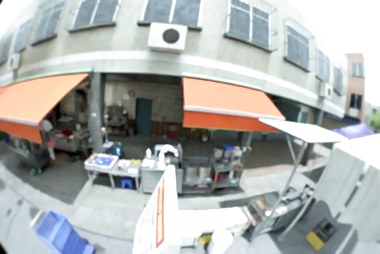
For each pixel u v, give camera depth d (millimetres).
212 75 3165
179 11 2558
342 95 4465
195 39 2850
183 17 2625
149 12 2433
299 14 3003
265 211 1848
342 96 4655
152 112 6942
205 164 3404
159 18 2532
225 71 3192
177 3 2478
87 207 2016
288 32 3145
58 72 2222
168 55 2852
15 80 1605
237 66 3209
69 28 1992
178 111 7189
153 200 1472
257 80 3410
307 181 3839
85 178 2879
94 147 3058
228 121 2354
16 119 885
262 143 8148
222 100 2548
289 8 2895
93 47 2393
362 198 548
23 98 1299
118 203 2474
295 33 3190
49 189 1851
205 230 1741
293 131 1539
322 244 1182
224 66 3153
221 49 3021
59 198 1813
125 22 2399
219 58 3077
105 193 2638
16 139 1460
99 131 3000
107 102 6309
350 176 858
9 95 1146
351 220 575
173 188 1188
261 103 2871
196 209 2770
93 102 2770
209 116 2255
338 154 1149
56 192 1914
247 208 2285
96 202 2262
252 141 8362
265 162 5482
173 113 7167
